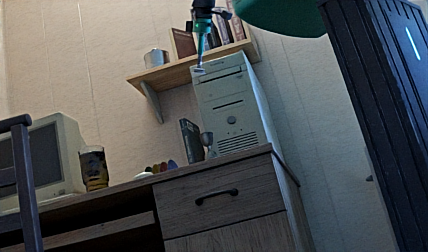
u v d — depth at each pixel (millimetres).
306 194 2098
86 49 2542
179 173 1612
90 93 2467
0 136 2001
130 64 2457
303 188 2108
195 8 1688
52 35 2617
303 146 2155
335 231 2031
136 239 1888
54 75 2546
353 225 2020
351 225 2022
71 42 2575
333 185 2082
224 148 1737
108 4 2585
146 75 2203
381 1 1181
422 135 1037
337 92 2182
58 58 2568
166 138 2310
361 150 2092
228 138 1744
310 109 2190
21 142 1379
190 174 1623
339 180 2081
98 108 2434
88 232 1659
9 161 1957
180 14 2467
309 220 2067
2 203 1919
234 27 2189
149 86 2297
